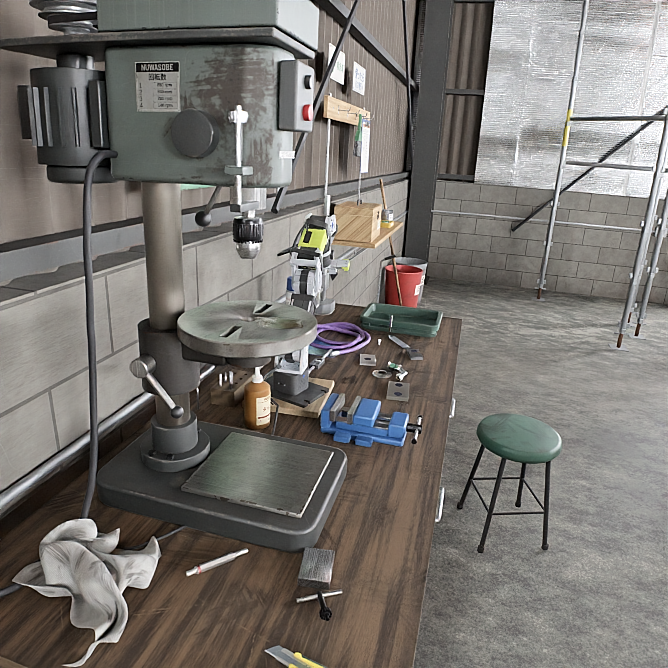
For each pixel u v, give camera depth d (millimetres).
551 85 5580
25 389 988
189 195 1679
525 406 3282
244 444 1110
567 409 3267
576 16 5310
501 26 5528
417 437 1290
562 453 2766
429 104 5630
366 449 1227
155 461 1008
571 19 5331
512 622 1720
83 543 802
